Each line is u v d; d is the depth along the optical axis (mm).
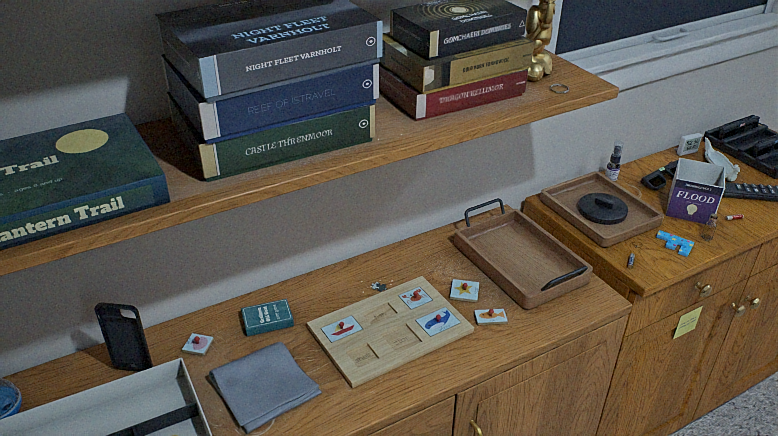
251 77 953
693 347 1811
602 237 1576
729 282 1715
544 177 1781
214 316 1398
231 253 1405
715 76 1930
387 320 1374
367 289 1468
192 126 1023
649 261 1552
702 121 2012
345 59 1019
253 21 1010
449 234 1626
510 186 1732
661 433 2009
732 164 1847
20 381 1257
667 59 1771
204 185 1015
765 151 1913
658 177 1811
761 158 1859
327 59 1002
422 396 1238
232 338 1349
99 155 990
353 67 1037
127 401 1218
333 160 1075
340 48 1005
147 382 1234
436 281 1491
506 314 1410
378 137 1135
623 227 1638
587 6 1591
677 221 1677
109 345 1256
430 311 1396
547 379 1413
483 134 1181
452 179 1616
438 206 1638
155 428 1163
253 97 976
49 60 1049
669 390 1878
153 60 1127
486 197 1708
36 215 887
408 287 1454
